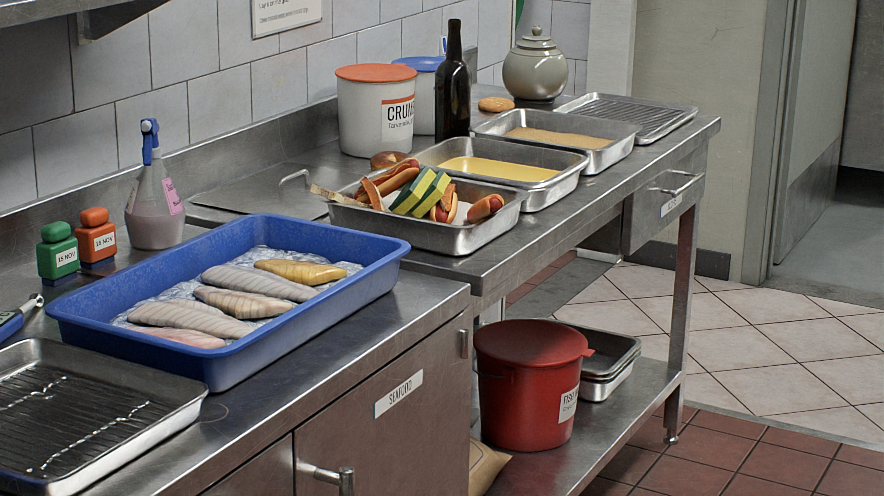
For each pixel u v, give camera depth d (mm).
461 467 2423
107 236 2273
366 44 3163
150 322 1983
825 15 4953
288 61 2896
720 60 4607
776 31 4474
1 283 2202
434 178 2467
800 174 5032
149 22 2482
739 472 3503
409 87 2919
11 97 2216
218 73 2690
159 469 1634
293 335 1947
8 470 1534
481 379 3131
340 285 2014
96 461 1575
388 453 2107
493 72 3787
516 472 3034
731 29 4558
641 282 4788
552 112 3086
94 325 1856
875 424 3778
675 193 3038
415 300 2165
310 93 2992
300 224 2287
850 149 5667
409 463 2178
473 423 3249
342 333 2035
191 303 2008
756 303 4618
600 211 2716
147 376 1801
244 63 2762
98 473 1587
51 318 2068
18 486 1544
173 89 2576
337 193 2429
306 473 1897
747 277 4771
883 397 3939
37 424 1704
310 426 1884
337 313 2046
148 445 1661
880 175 6115
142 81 2494
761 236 4702
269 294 2087
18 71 2220
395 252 2154
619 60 4719
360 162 2907
